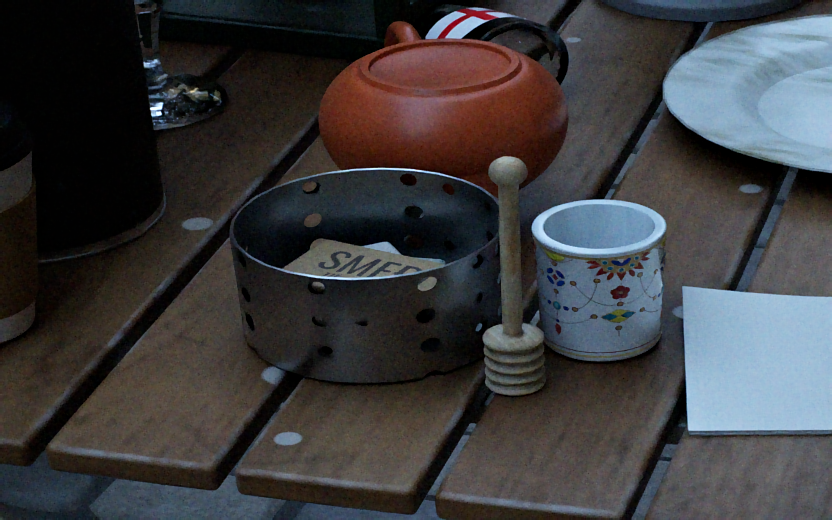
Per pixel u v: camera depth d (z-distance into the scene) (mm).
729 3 1112
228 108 1048
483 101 872
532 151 883
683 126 1008
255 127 1027
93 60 878
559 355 835
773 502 743
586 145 995
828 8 1127
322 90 1061
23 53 860
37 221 905
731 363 820
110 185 911
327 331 808
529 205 945
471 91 875
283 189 862
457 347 821
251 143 1012
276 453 784
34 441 803
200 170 990
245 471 776
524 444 782
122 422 806
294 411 808
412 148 871
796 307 854
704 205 938
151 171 934
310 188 969
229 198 964
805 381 807
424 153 871
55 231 909
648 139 998
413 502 764
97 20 871
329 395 817
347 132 884
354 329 805
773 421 784
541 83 891
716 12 1112
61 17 858
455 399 811
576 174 969
